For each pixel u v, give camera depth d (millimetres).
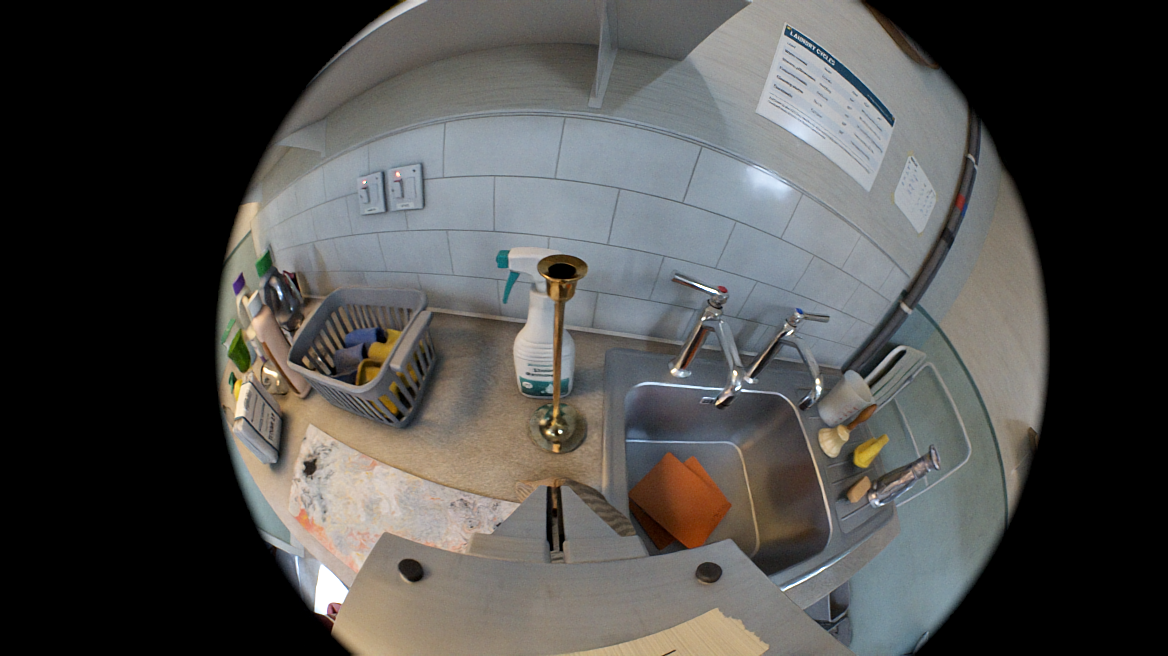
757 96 231
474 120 233
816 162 296
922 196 263
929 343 642
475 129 245
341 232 283
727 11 58
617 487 343
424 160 256
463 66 158
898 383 685
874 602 382
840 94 181
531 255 245
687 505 512
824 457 455
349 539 129
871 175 281
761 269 455
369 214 286
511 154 289
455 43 96
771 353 492
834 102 198
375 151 201
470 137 253
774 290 492
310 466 152
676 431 636
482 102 220
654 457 631
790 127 258
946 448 444
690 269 457
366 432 262
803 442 482
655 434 640
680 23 97
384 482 226
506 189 329
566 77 216
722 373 556
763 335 588
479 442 334
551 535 69
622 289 485
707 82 225
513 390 412
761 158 309
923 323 582
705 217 384
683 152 306
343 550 108
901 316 500
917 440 627
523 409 394
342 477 188
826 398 533
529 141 279
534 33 128
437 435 316
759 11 97
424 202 311
